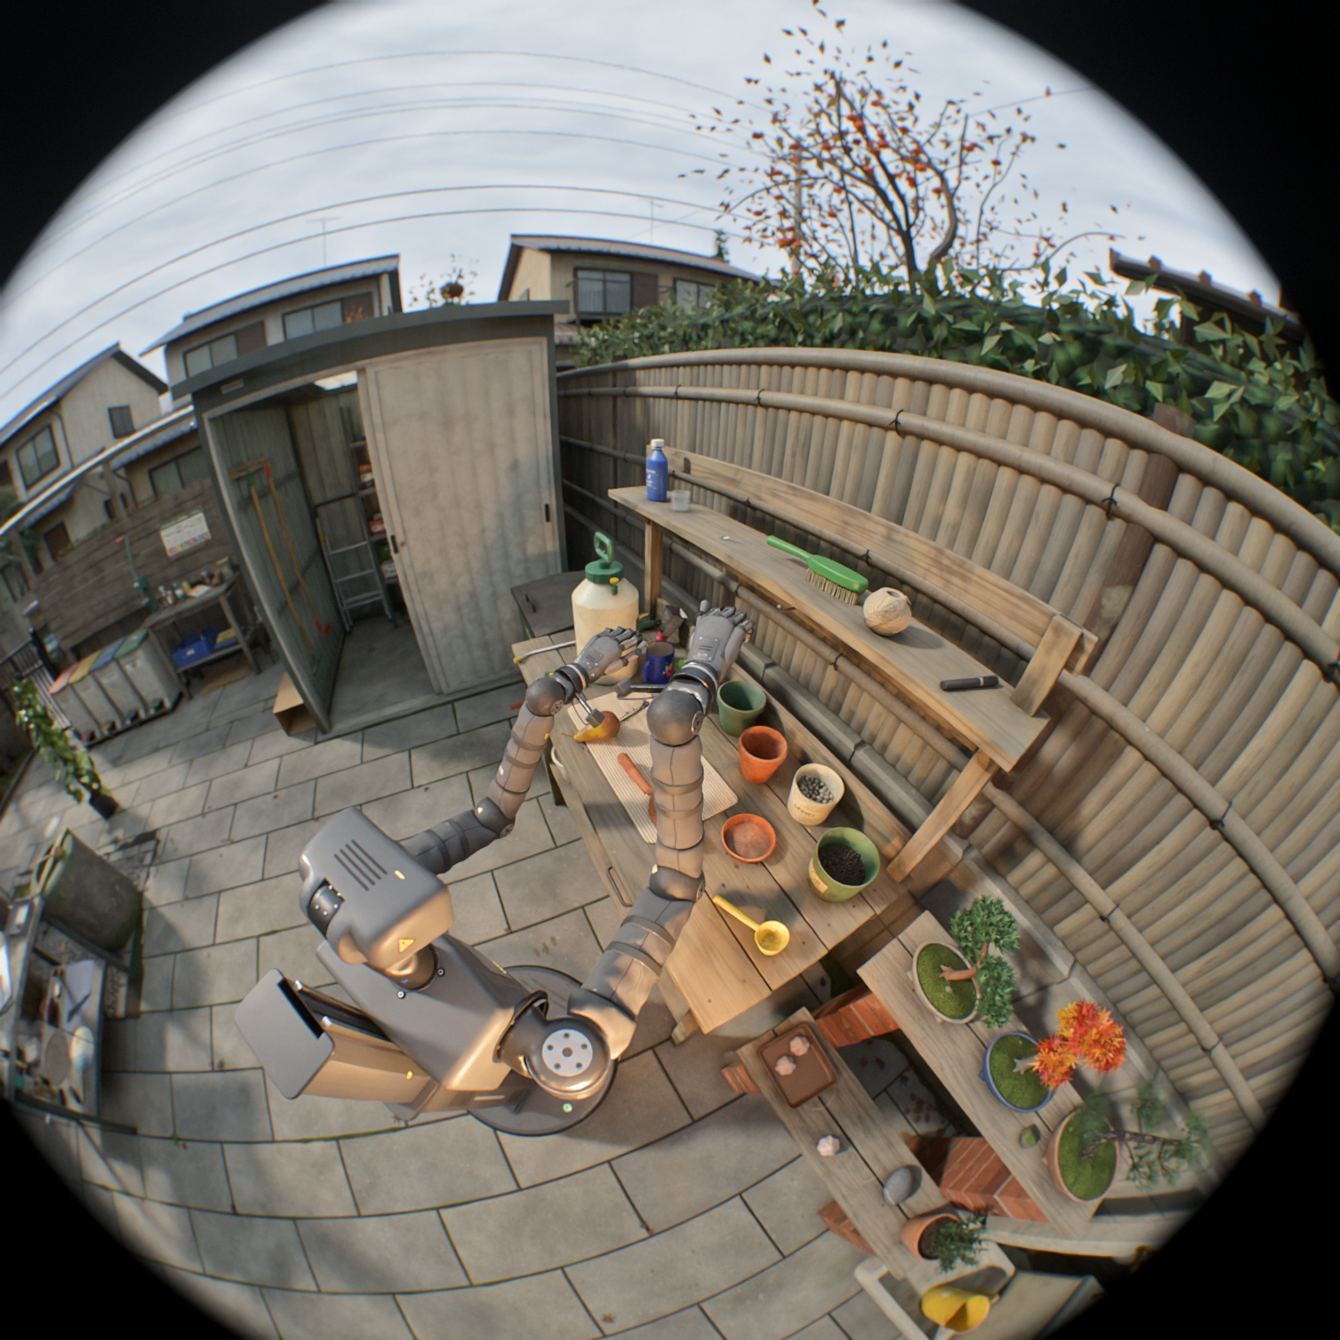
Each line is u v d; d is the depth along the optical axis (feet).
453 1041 1.207
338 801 6.018
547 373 5.504
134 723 6.713
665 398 4.558
